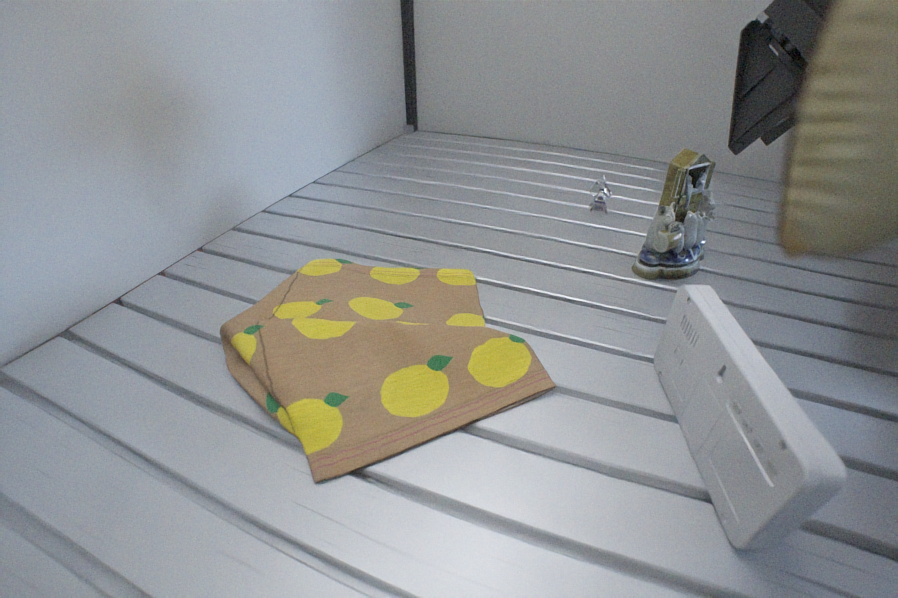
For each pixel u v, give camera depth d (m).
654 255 0.450
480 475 0.271
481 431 0.306
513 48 0.804
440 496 0.260
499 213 0.597
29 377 0.335
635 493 0.257
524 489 0.262
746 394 0.222
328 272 0.443
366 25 0.732
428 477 0.270
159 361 0.354
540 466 0.276
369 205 0.623
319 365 0.315
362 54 0.745
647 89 0.752
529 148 0.861
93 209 0.390
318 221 0.591
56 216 0.360
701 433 0.267
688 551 0.224
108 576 0.222
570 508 0.251
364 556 0.227
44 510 0.241
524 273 0.470
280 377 0.299
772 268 0.482
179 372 0.344
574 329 0.392
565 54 0.774
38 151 0.337
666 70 0.722
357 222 0.576
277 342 0.318
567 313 0.411
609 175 0.736
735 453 0.228
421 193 0.658
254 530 0.248
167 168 0.456
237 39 0.496
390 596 0.220
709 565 0.217
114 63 0.375
